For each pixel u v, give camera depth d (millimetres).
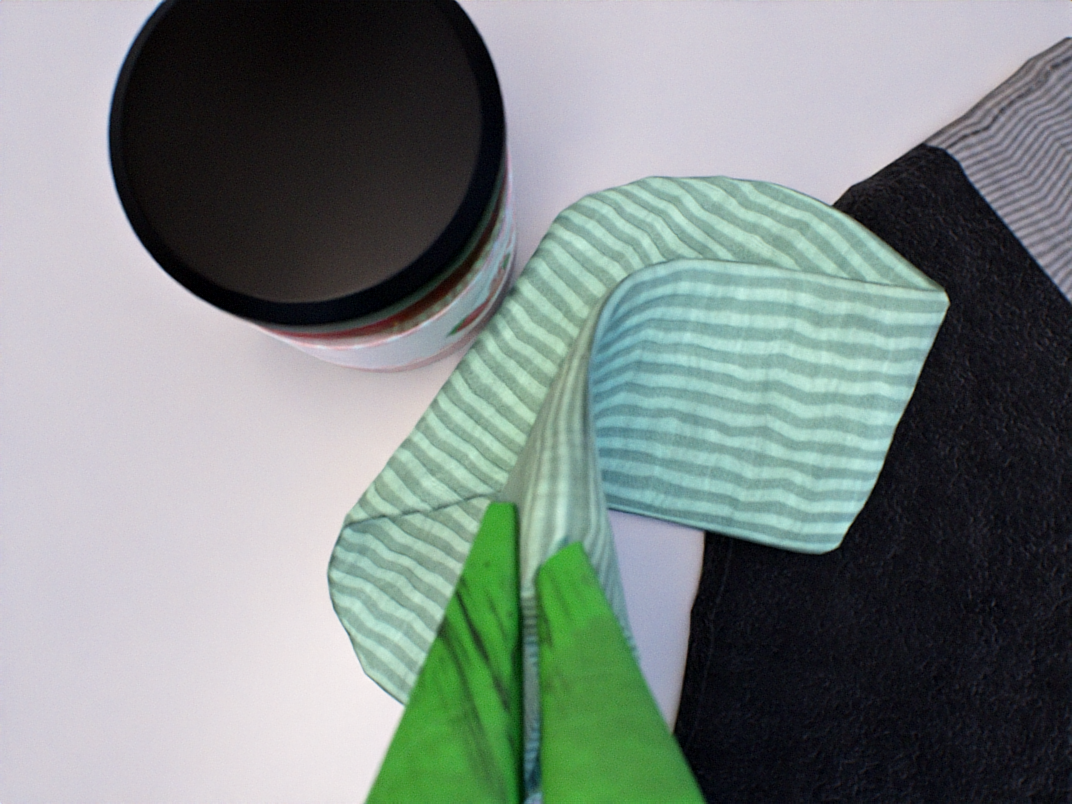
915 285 209
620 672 96
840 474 200
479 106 146
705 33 228
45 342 227
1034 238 215
